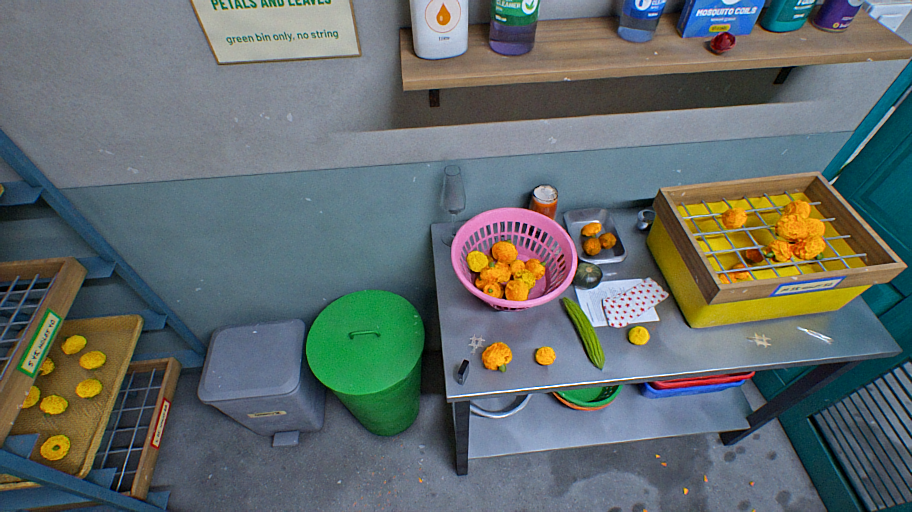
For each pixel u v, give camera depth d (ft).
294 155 3.563
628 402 5.188
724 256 3.987
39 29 2.684
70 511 4.257
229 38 2.818
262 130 3.362
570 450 5.502
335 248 4.452
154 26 2.735
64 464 3.692
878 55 2.686
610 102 3.480
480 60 2.630
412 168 3.772
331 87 3.154
